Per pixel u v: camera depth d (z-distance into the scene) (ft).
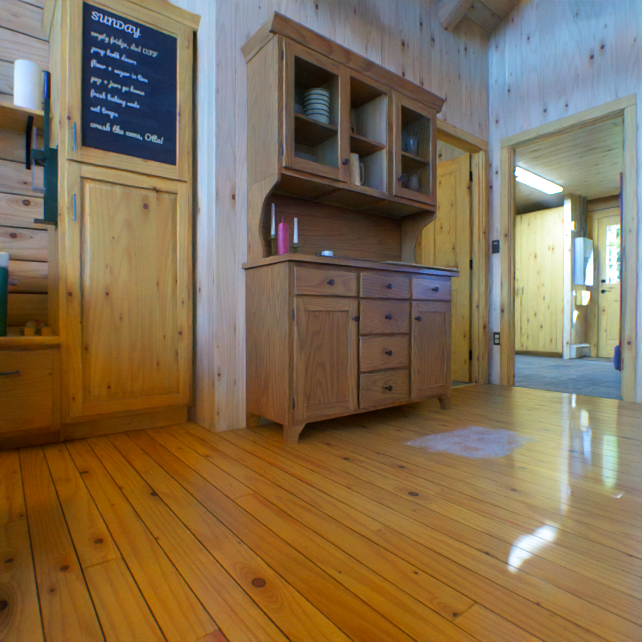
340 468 5.291
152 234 6.900
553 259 19.576
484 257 11.793
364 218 8.880
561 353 19.410
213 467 5.319
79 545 3.450
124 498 4.379
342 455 5.793
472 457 5.685
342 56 7.124
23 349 5.878
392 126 7.997
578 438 6.535
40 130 7.263
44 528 3.727
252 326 7.030
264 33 6.554
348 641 2.429
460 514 4.031
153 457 5.688
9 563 3.171
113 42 6.485
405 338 7.683
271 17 6.268
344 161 7.167
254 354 6.986
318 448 6.105
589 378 12.954
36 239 7.521
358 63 7.344
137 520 3.901
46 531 3.674
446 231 12.569
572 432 6.879
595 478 4.892
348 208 8.601
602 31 9.620
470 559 3.268
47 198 6.123
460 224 12.188
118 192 6.566
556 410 8.522
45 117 6.018
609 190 18.425
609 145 13.569
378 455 5.789
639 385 9.186
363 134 8.520
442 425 7.391
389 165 7.957
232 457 5.706
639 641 2.386
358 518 3.963
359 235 8.797
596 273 19.760
